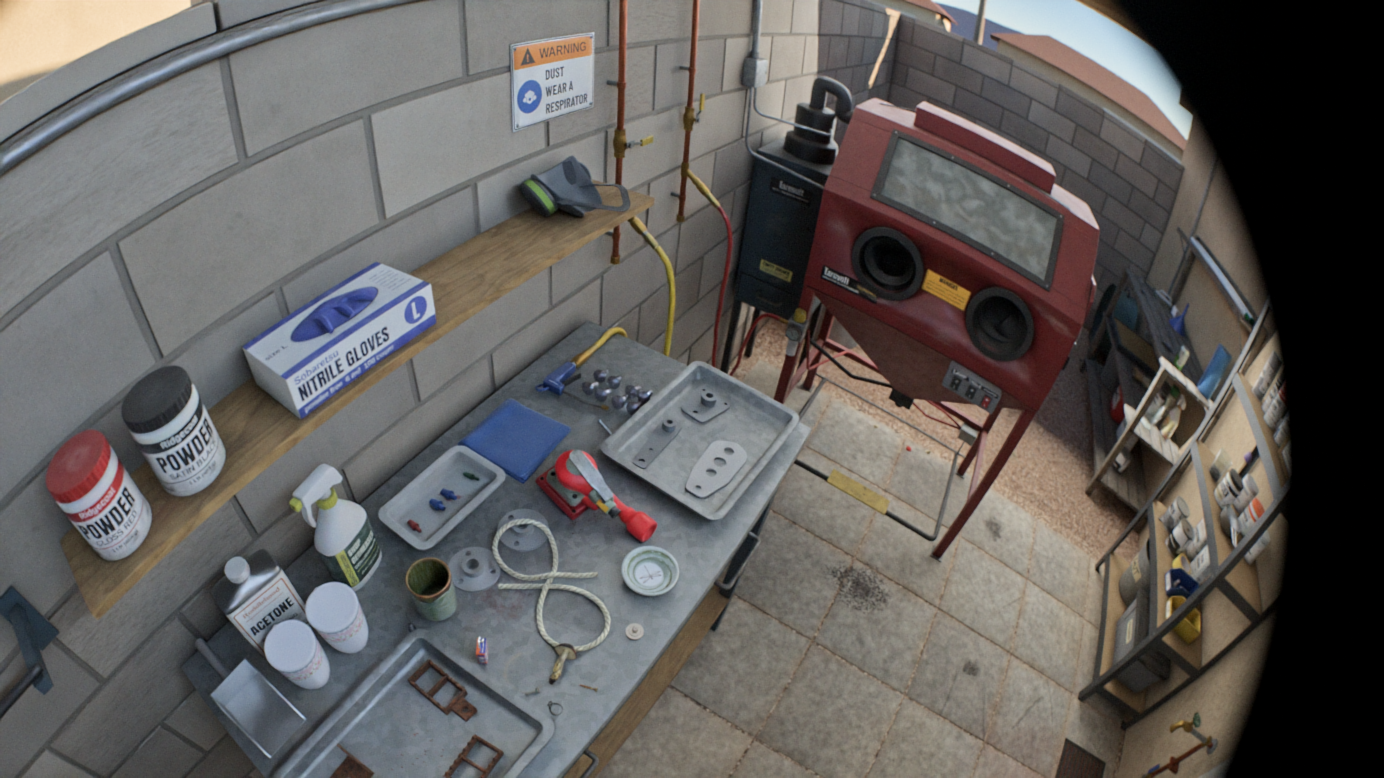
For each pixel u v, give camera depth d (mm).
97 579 573
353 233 847
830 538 2147
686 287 1961
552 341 1465
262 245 726
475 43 802
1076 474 2321
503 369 1358
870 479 2330
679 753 1660
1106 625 1605
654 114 1309
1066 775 1365
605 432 1255
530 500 1145
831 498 2272
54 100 361
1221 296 1408
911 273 1535
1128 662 1301
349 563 962
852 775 1554
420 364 1129
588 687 902
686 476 1173
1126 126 2036
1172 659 1123
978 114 2983
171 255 615
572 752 837
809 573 2053
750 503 1131
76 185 450
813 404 2623
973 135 1304
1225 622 975
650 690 1582
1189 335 1814
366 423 1086
